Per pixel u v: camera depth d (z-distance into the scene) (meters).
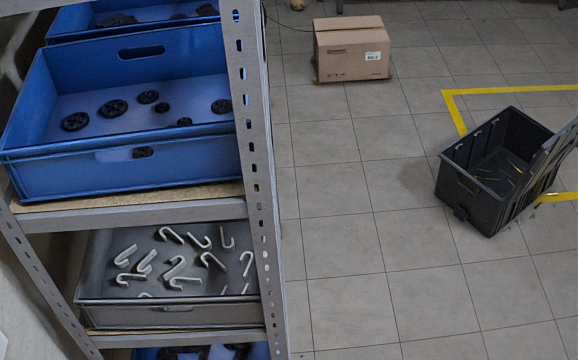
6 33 1.019
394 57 3.368
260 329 1.134
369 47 3.022
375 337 2.099
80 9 1.169
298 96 3.141
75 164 0.807
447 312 2.151
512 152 2.723
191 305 1.064
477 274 2.263
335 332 2.126
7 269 0.971
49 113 0.985
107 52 0.984
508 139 2.706
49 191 0.842
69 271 1.291
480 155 2.689
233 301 1.065
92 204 0.851
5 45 1.015
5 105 1.012
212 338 1.134
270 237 0.900
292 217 2.538
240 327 1.139
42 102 0.953
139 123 0.961
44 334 1.100
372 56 3.064
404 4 3.831
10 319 0.957
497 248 2.347
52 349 1.130
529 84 3.140
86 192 0.847
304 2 3.900
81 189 0.846
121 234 1.310
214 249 1.267
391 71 3.268
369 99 3.092
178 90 1.020
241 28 0.625
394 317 2.154
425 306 2.178
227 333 1.131
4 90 1.009
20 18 1.086
